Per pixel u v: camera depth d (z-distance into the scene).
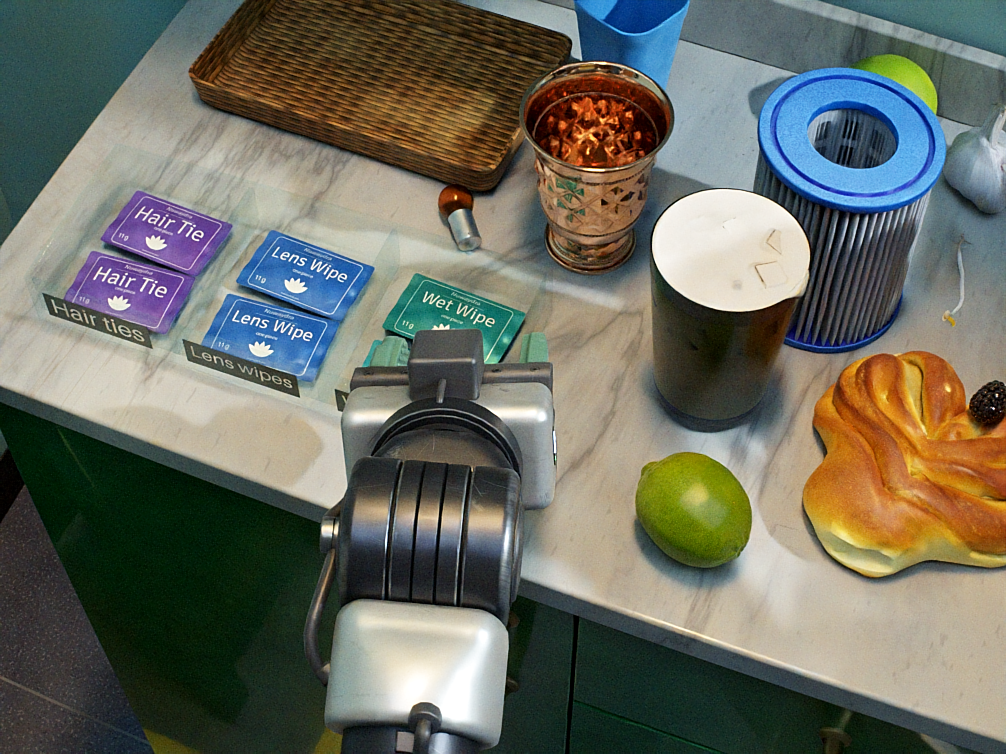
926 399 0.909
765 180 0.917
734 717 0.983
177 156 1.074
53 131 1.563
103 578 1.215
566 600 0.895
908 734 0.916
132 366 0.975
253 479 0.930
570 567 0.897
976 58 1.048
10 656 1.799
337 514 0.706
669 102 0.945
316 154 1.075
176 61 1.128
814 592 0.888
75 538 1.174
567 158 1.011
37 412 0.976
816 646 0.869
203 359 0.956
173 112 1.098
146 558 1.147
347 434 0.743
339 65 1.118
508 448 0.727
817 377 0.971
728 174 1.065
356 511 0.653
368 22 1.144
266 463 0.935
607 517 0.916
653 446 0.943
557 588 0.891
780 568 0.897
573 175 0.932
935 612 0.880
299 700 1.251
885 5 1.066
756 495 0.924
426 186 1.058
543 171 0.953
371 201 1.050
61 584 1.854
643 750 1.073
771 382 0.969
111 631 1.303
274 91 1.104
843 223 0.888
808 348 0.980
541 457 0.742
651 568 0.897
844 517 0.879
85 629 1.821
